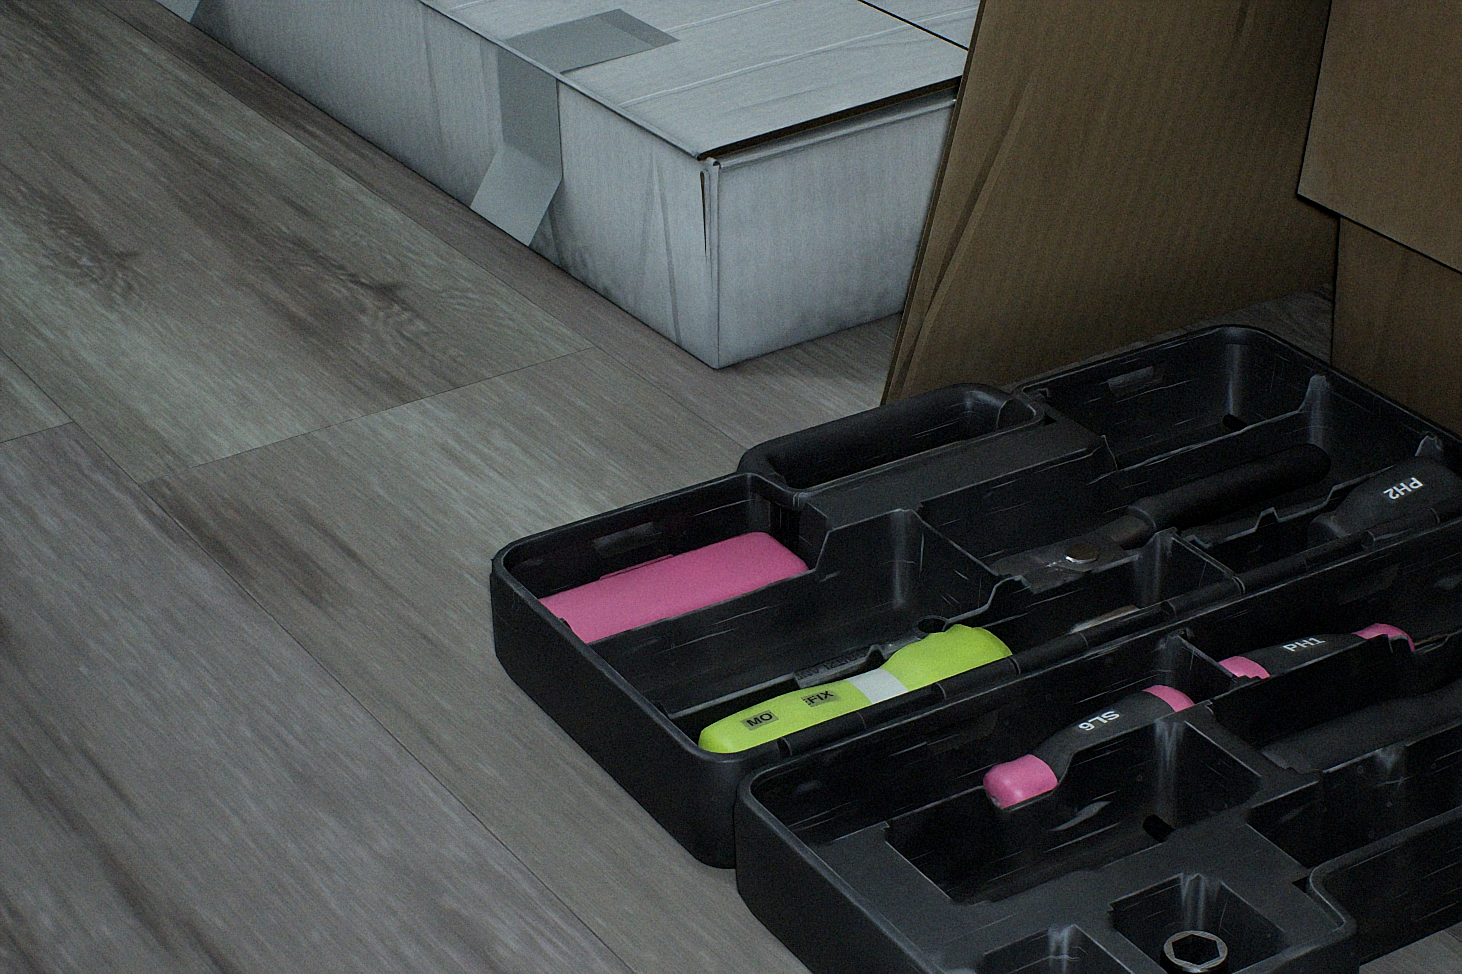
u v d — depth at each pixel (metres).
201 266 1.211
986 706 0.836
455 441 1.067
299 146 1.323
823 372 1.105
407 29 1.251
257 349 1.140
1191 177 1.061
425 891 0.828
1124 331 1.107
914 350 1.045
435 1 1.229
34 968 0.803
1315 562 0.897
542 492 1.031
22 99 1.389
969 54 0.954
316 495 1.035
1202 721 0.822
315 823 0.859
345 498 1.032
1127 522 0.963
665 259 1.117
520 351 1.130
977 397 1.002
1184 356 1.032
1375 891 0.766
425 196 1.267
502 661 0.916
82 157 1.322
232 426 1.084
